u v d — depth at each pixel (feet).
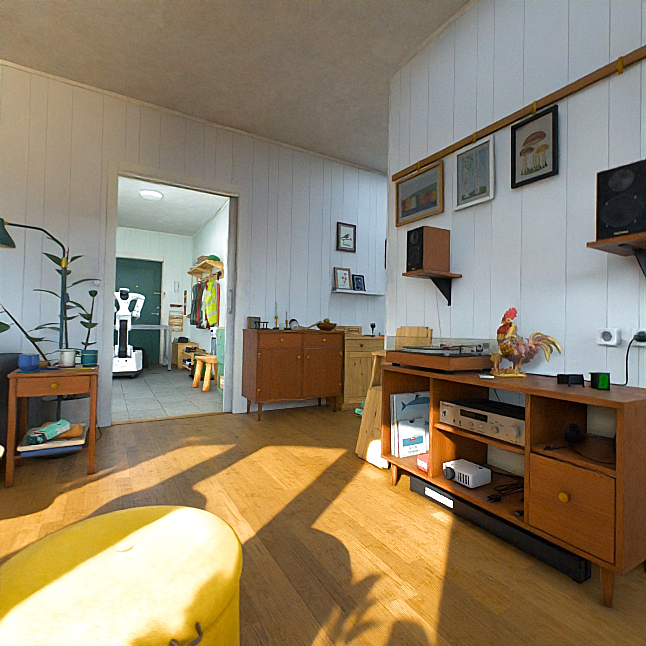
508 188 5.976
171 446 8.037
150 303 23.916
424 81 7.658
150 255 23.695
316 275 12.635
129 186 16.091
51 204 8.931
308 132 11.294
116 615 1.718
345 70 8.536
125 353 17.648
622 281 4.618
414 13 6.954
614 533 3.461
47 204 8.892
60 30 7.546
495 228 6.157
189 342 23.415
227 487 6.069
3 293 8.476
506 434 4.440
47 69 8.724
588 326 4.930
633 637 3.248
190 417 10.556
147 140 9.999
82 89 9.257
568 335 5.140
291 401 12.115
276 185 11.899
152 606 1.785
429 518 5.216
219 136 10.980
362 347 12.068
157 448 7.889
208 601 1.898
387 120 10.549
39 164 8.817
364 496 5.853
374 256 13.901
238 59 8.258
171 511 2.655
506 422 4.517
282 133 11.387
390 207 8.478
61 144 9.035
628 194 3.842
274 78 8.866
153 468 6.796
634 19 4.585
